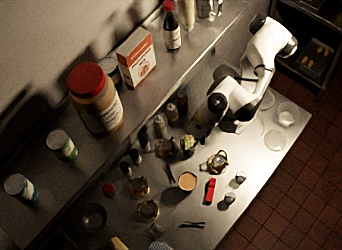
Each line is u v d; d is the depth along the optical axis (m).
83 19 1.178
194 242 1.740
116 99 1.183
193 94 2.054
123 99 1.338
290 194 2.564
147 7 1.392
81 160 1.280
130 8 1.320
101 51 1.354
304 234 2.427
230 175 1.825
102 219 1.892
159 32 1.424
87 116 1.172
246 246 2.504
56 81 1.270
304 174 2.592
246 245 2.506
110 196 1.915
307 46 2.728
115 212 1.892
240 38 2.348
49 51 1.155
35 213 1.242
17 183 1.179
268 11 2.468
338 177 2.512
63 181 1.265
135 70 1.266
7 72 1.077
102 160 1.262
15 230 1.235
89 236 1.874
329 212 2.435
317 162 2.600
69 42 1.198
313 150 2.643
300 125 1.833
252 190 1.768
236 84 1.216
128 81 1.321
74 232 1.900
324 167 2.570
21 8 0.968
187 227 1.776
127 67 1.226
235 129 1.873
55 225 1.895
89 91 1.079
